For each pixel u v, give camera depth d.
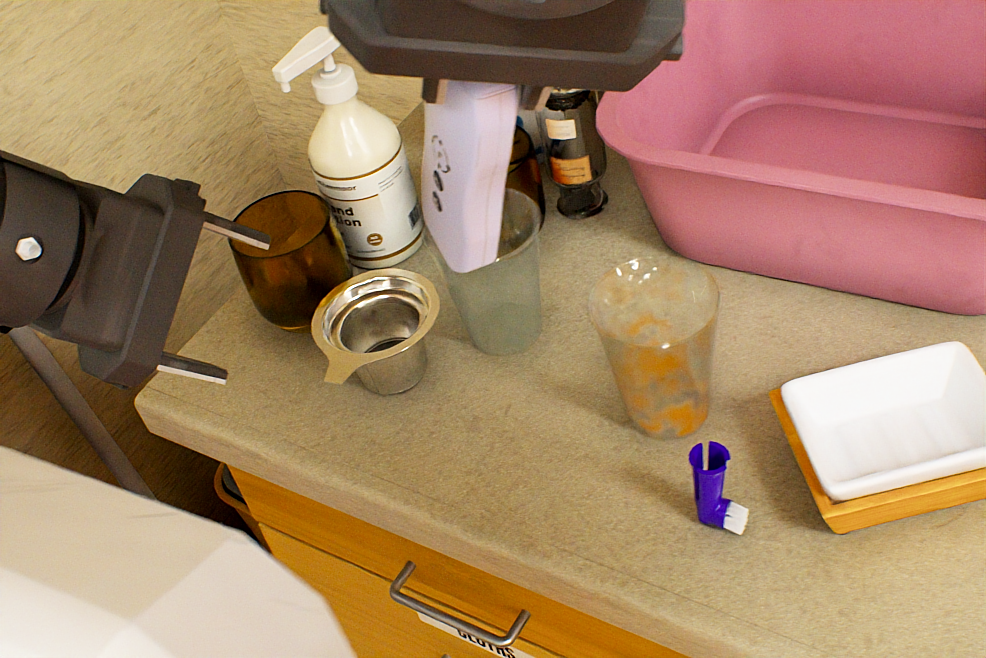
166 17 1.514
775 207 0.797
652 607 0.693
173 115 1.564
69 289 0.645
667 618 0.688
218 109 1.629
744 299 0.854
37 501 0.184
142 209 0.670
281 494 0.972
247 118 1.680
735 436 0.768
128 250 0.669
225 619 0.159
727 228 0.837
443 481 0.786
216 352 0.917
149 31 1.496
